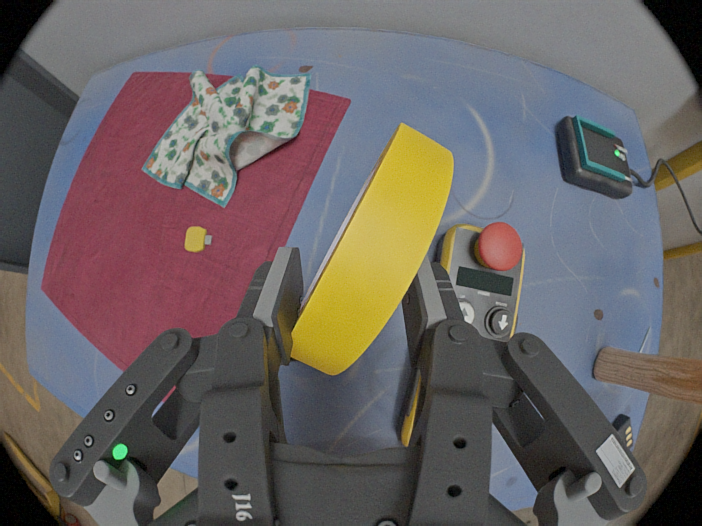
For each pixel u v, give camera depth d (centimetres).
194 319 25.2
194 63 29.8
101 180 28.2
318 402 23.8
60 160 29.9
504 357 6.6
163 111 28.8
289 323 9.2
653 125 28.0
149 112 29.0
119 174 28.0
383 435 23.0
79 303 26.2
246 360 6.4
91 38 25.2
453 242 21.0
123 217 27.1
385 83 27.6
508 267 18.3
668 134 27.2
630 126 25.7
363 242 8.1
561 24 20.9
